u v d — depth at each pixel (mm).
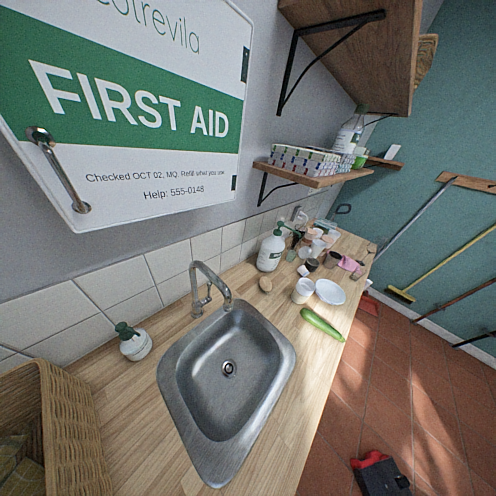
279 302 720
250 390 559
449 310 1614
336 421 1065
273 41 385
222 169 344
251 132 483
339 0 304
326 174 528
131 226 375
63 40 142
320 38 420
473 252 1363
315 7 329
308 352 566
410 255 1662
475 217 1287
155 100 207
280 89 476
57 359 411
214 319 605
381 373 1347
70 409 301
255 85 412
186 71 214
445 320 1666
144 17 166
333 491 845
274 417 421
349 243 1299
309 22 372
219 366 609
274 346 589
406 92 638
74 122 170
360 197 1772
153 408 400
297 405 447
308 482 855
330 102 712
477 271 1387
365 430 1052
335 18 347
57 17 135
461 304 1536
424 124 1286
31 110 149
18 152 154
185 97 228
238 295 716
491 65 1020
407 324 1801
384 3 293
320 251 960
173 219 448
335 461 927
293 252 1065
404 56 426
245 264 893
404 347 1570
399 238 1672
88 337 443
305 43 453
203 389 546
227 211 599
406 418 1134
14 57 131
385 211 1667
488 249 1302
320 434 1006
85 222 222
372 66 502
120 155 211
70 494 221
